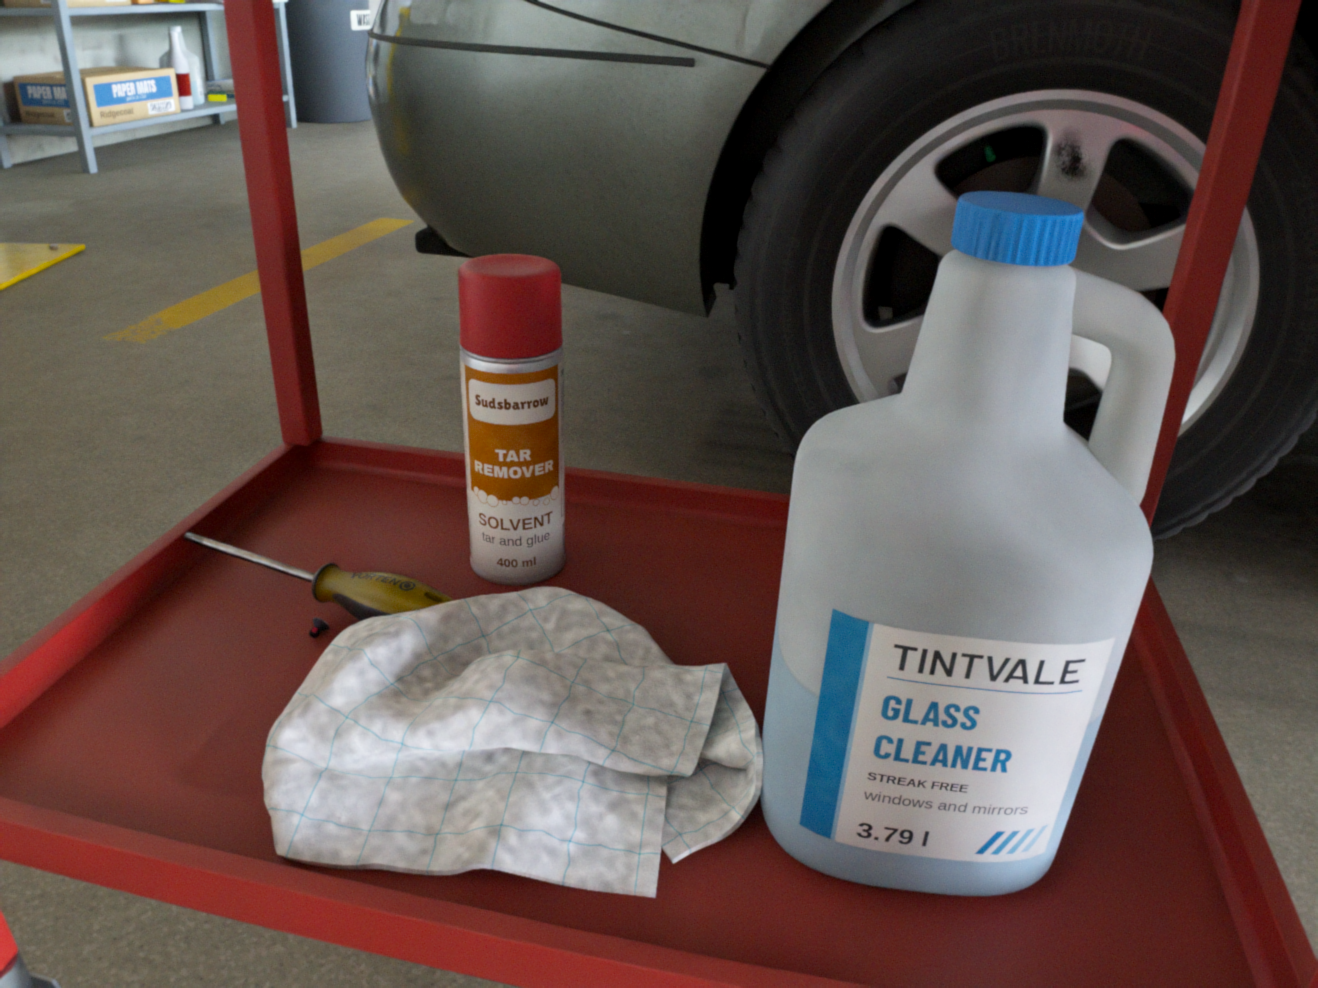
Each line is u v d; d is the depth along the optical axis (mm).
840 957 407
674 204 1066
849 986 370
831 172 991
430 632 531
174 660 564
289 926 411
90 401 1495
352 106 4459
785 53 1154
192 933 671
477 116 1123
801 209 1014
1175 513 1065
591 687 509
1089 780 506
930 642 370
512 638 554
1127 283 1007
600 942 384
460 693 490
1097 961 408
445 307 1985
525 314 568
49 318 1847
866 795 411
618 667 526
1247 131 543
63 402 1488
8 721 509
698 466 1373
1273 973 396
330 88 4371
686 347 1821
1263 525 1285
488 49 1071
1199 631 1056
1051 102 927
